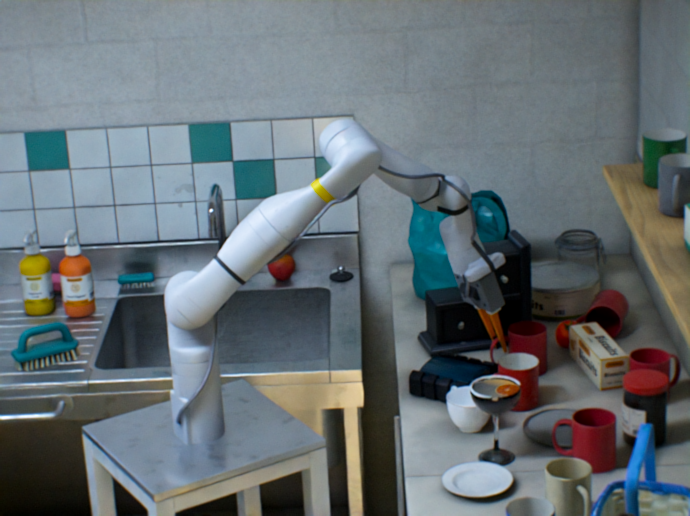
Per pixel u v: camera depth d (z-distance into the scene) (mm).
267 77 3801
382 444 4152
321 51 3778
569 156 3869
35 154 3864
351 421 3458
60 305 3839
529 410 3169
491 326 3314
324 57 3783
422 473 2950
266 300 3866
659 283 2533
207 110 3831
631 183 2975
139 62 3790
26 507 4223
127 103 3826
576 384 3269
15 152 3862
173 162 3870
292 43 3772
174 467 2977
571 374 3315
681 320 2370
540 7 3738
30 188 3896
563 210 3919
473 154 3868
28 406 3427
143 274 3904
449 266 3641
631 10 3740
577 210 3919
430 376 3221
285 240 2932
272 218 2912
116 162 3871
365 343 4049
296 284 3872
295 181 3886
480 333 3455
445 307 3415
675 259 2601
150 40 3770
